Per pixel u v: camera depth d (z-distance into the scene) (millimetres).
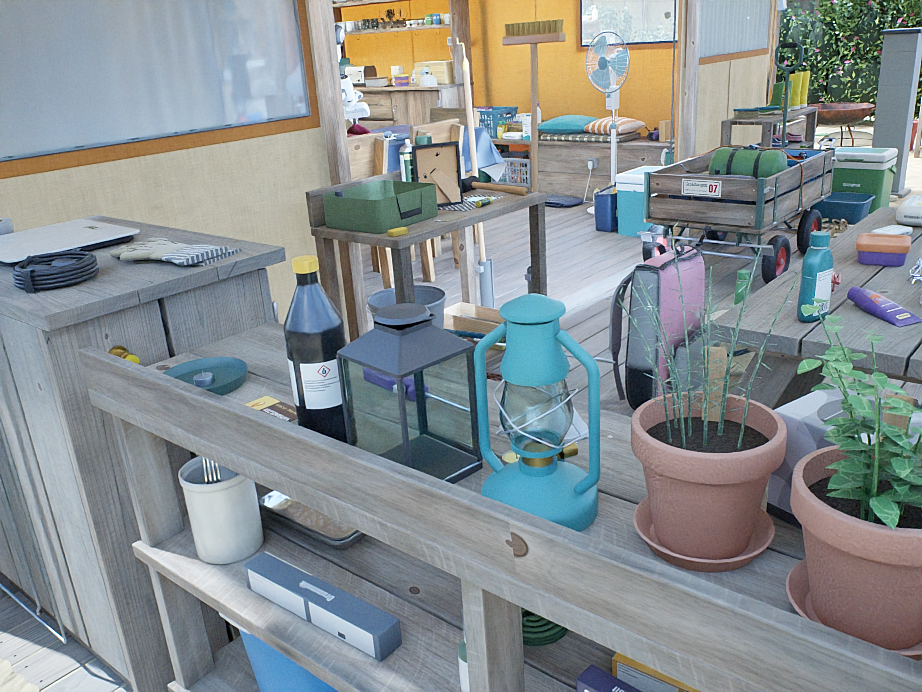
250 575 1328
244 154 2628
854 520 646
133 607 1650
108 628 1689
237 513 1393
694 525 805
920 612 674
